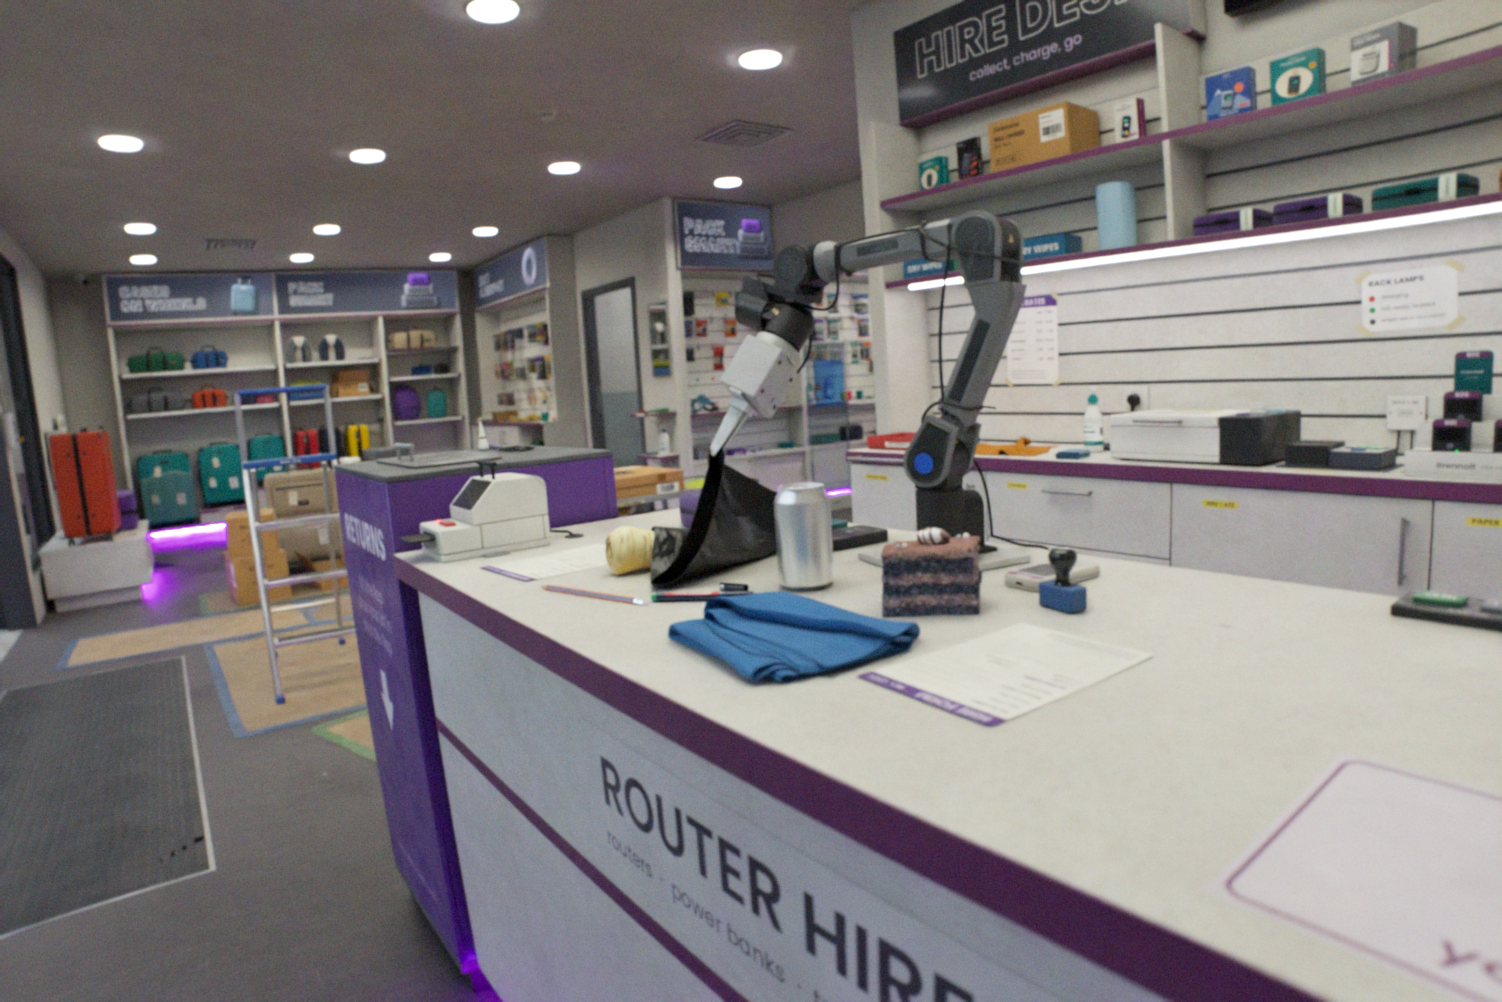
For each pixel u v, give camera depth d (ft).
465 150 16.254
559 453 5.470
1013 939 1.513
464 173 17.987
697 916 2.511
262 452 27.820
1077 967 1.398
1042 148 8.192
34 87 10.860
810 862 2.003
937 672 2.301
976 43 9.029
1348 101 5.950
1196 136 6.942
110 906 6.155
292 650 13.190
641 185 20.645
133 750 9.229
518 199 21.020
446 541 4.285
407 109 13.490
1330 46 6.462
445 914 5.114
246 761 8.902
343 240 23.845
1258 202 7.170
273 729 9.826
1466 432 5.216
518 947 4.169
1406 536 5.392
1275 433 6.504
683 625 2.703
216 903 6.182
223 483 27.060
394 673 5.129
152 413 25.433
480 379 31.916
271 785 8.297
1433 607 2.323
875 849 1.651
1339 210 6.086
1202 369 7.817
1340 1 6.412
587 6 10.306
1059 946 1.304
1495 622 2.181
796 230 23.446
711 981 2.496
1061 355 9.126
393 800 5.890
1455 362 5.675
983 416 10.071
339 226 21.911
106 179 15.235
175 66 10.642
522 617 3.153
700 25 11.192
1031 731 1.872
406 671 4.840
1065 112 7.915
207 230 20.478
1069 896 1.279
